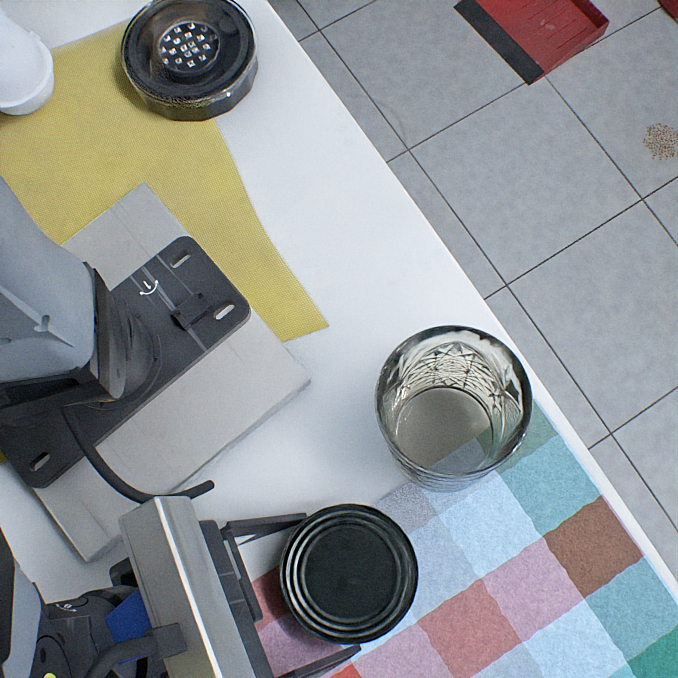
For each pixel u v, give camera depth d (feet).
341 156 1.973
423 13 5.500
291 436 1.807
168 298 1.791
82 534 1.699
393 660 1.674
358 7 5.521
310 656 1.679
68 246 1.861
